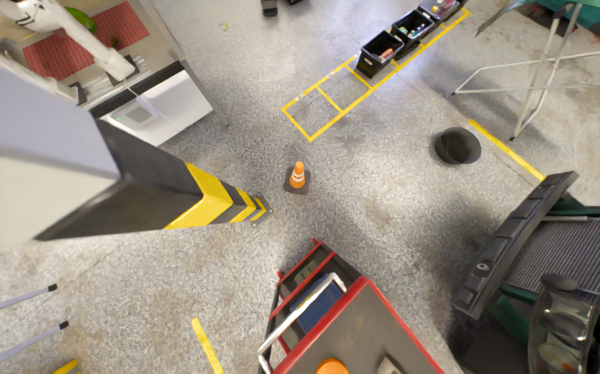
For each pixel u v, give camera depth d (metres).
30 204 0.153
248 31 1.962
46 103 0.172
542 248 0.850
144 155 0.273
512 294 0.798
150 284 1.226
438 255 1.267
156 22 0.742
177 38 1.938
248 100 1.683
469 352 0.918
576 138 1.538
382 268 1.245
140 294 1.208
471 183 1.424
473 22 1.978
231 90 1.720
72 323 1.161
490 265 0.846
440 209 1.364
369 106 1.653
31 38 0.954
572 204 0.908
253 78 1.763
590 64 1.785
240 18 2.026
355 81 1.742
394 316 0.448
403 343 0.432
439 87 1.713
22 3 0.553
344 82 1.739
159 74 0.878
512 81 1.728
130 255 1.282
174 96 1.416
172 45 0.842
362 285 0.439
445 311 1.166
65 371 1.040
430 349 1.107
